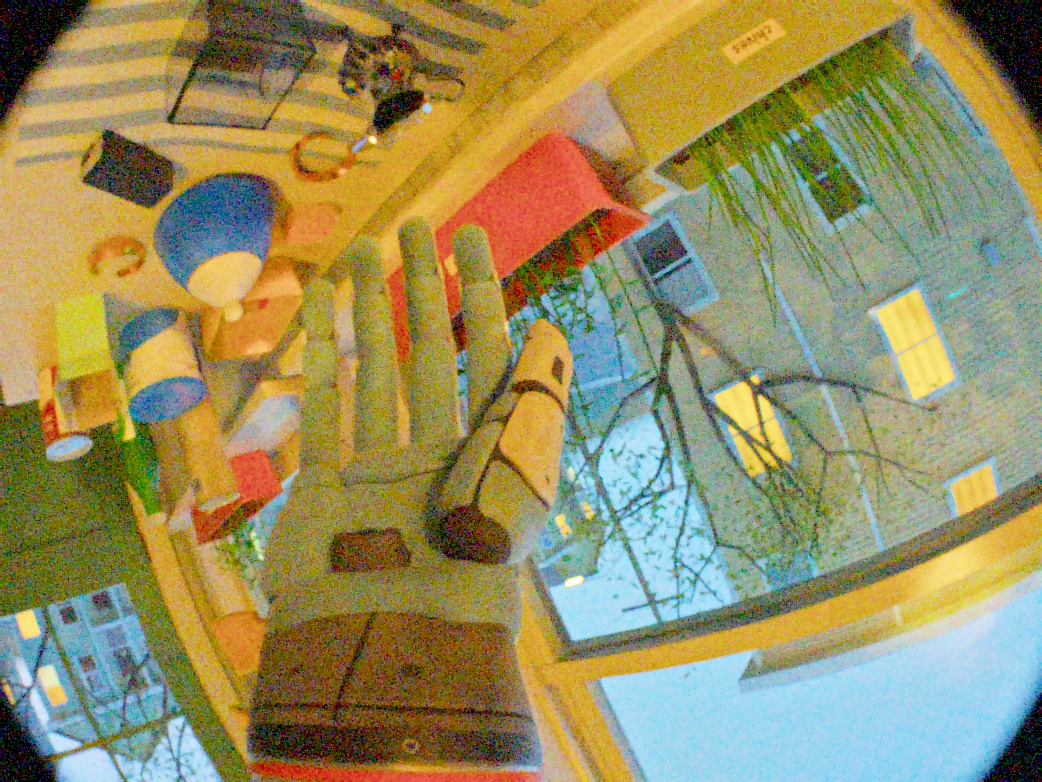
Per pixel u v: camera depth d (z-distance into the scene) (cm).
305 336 18.8
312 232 56.3
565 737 65.1
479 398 18.7
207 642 128.6
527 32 41.9
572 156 39.6
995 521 33.4
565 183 39.5
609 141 45.4
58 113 22.6
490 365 19.4
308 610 10.6
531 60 46.5
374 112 32.5
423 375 19.6
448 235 47.6
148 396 52.8
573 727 68.3
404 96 36.5
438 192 45.2
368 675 8.4
